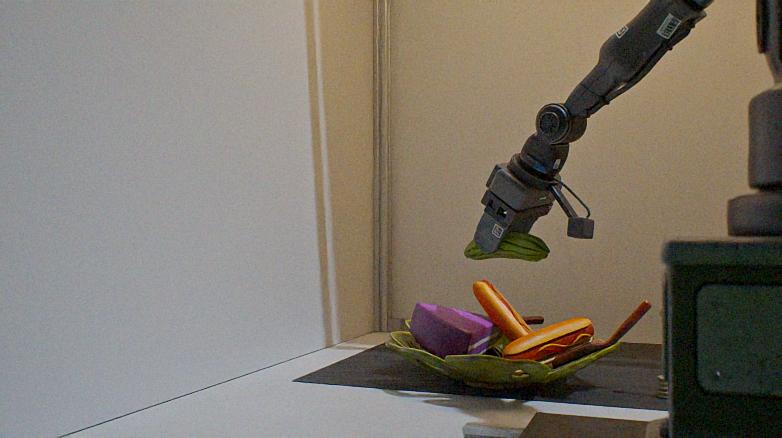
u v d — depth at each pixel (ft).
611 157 4.384
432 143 4.811
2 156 2.110
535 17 4.574
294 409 2.680
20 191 2.170
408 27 4.893
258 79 3.480
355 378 3.245
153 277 2.742
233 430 2.391
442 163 4.782
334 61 4.298
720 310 1.153
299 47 3.881
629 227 4.336
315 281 4.029
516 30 4.618
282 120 3.698
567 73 4.493
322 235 4.120
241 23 3.342
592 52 4.439
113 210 2.544
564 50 4.502
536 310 4.531
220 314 3.158
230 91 3.251
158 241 2.773
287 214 3.737
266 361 3.520
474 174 4.700
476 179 4.694
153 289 2.741
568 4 4.499
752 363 1.133
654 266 4.278
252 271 3.410
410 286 4.846
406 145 4.879
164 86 2.816
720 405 1.158
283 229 3.695
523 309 4.562
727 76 4.152
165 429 2.400
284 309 3.695
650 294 4.283
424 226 4.819
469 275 4.697
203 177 3.052
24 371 2.174
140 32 2.686
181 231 2.907
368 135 4.786
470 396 2.888
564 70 4.500
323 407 2.711
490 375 2.772
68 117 2.352
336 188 4.305
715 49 4.179
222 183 3.185
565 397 2.849
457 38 4.763
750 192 4.094
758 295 1.133
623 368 3.453
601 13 4.424
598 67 2.645
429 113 4.824
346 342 4.348
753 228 1.308
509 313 3.336
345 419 2.534
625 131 4.357
